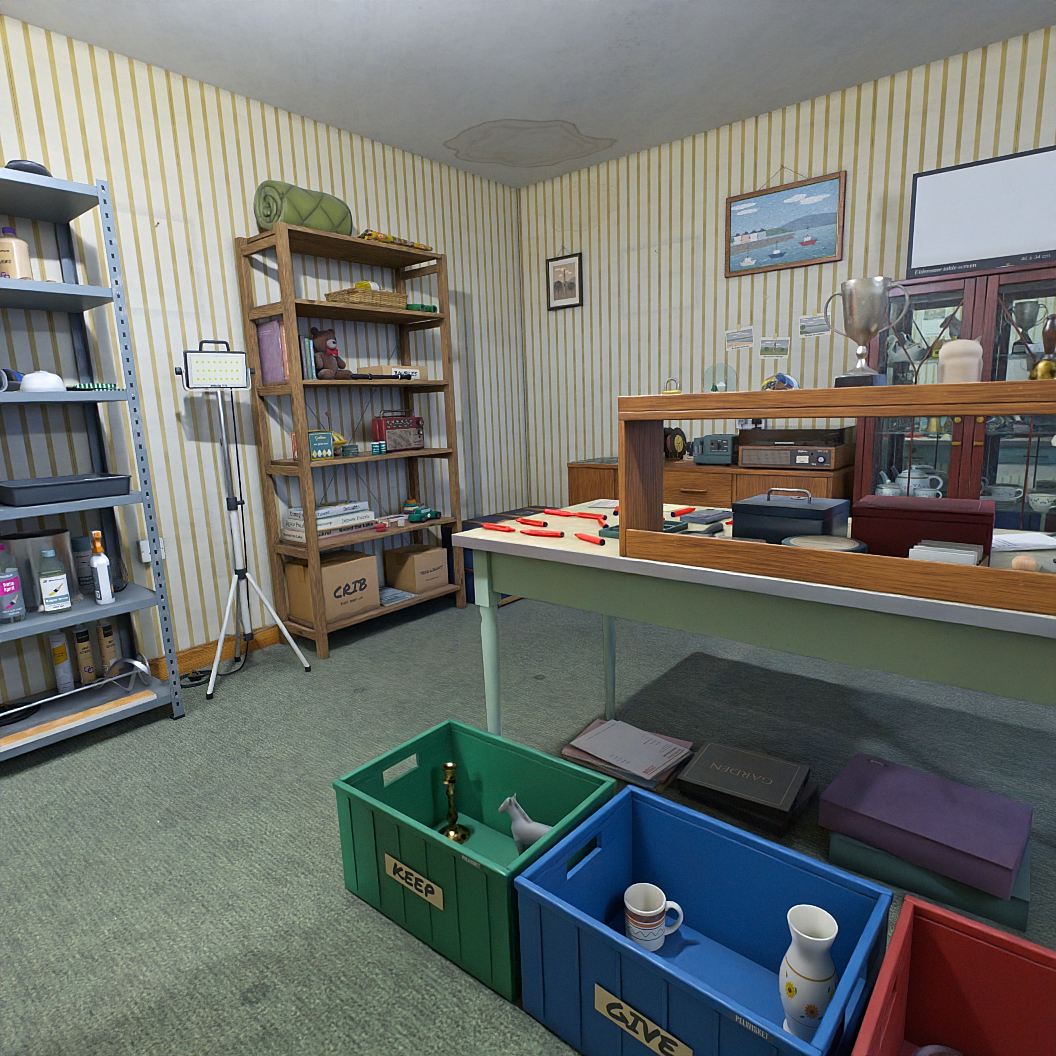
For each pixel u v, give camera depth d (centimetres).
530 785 157.8
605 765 194.4
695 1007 93.1
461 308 386.3
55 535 218.9
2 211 217.0
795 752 202.0
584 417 409.7
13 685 236.6
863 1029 85.0
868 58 266.9
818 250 309.6
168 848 167.7
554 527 174.4
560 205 395.3
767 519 143.5
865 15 236.3
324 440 290.6
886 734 210.6
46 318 234.2
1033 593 95.2
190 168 266.2
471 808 172.9
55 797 192.2
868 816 147.1
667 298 362.1
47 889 154.6
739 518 147.8
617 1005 102.7
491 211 397.8
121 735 228.3
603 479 355.0
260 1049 113.9
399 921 139.4
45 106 228.5
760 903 123.4
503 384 419.9
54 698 223.0
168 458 269.8
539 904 111.1
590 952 105.2
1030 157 243.5
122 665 263.6
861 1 227.7
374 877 142.6
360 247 295.3
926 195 264.0
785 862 118.8
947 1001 104.9
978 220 255.6
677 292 357.9
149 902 149.3
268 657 296.0
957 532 120.8
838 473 286.0
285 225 259.6
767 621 125.3
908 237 287.2
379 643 308.6
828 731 213.7
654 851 138.0
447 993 123.4
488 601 170.4
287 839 169.6
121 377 254.0
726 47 254.6
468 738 168.9
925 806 149.6
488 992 123.3
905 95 279.5
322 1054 112.6
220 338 281.4
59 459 241.0
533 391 431.6
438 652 294.6
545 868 118.4
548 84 279.0
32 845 170.8
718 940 131.0
